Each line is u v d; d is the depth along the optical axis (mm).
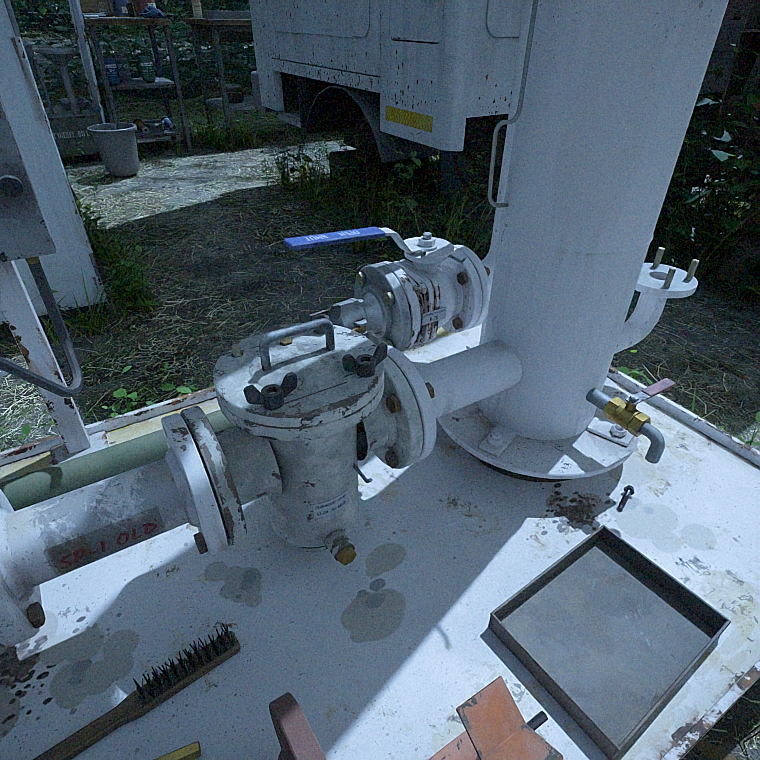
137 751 604
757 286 2057
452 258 1035
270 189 3193
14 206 671
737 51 1617
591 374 867
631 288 800
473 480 959
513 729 516
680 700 654
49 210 1590
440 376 806
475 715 512
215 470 598
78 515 583
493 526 874
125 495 606
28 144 1483
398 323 1001
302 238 896
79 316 1726
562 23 617
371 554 826
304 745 441
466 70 1610
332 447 677
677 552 835
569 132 662
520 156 737
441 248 1044
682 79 617
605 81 615
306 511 731
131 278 1744
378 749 608
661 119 637
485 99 1698
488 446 914
